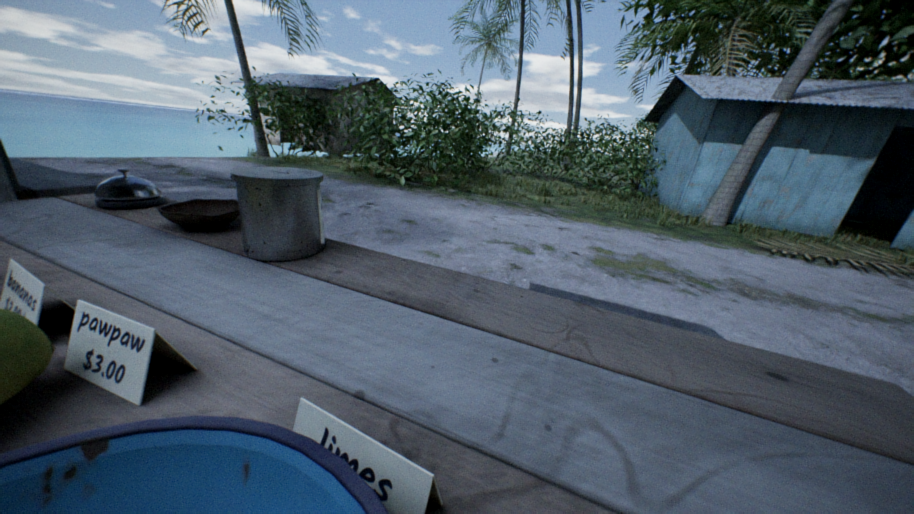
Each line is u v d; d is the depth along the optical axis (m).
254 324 0.273
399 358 0.251
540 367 0.258
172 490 0.108
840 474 0.193
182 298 0.299
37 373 0.181
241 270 0.365
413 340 0.275
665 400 0.237
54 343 0.229
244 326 0.269
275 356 0.240
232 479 0.110
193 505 0.108
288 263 0.395
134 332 0.192
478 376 0.241
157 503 0.107
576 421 0.211
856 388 0.275
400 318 0.305
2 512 0.094
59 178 0.679
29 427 0.170
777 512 0.168
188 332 0.255
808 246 4.794
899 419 0.244
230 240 0.447
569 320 0.334
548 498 0.163
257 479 0.110
